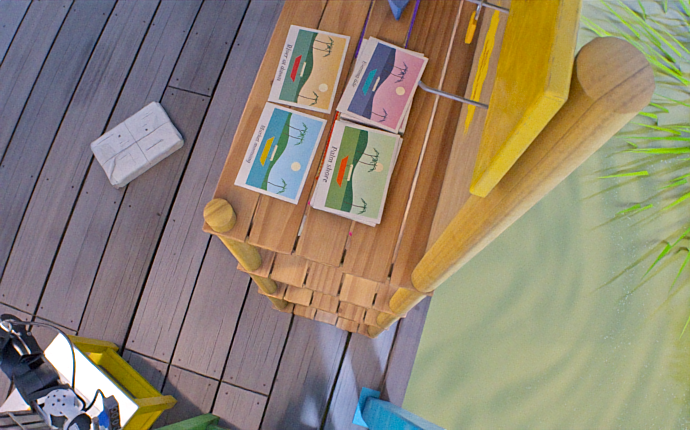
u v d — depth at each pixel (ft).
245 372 6.913
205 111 7.624
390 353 6.961
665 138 8.724
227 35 7.848
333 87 3.260
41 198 7.359
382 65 3.247
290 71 3.281
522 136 1.083
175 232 7.266
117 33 7.870
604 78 0.925
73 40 7.852
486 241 1.871
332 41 3.322
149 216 7.306
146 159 7.297
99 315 7.037
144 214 7.312
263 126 3.210
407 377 6.742
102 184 7.397
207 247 7.261
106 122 7.594
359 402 6.817
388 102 3.199
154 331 7.005
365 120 3.176
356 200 3.081
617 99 0.917
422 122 3.225
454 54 3.317
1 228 7.268
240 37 7.840
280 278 4.231
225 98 7.647
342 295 4.208
